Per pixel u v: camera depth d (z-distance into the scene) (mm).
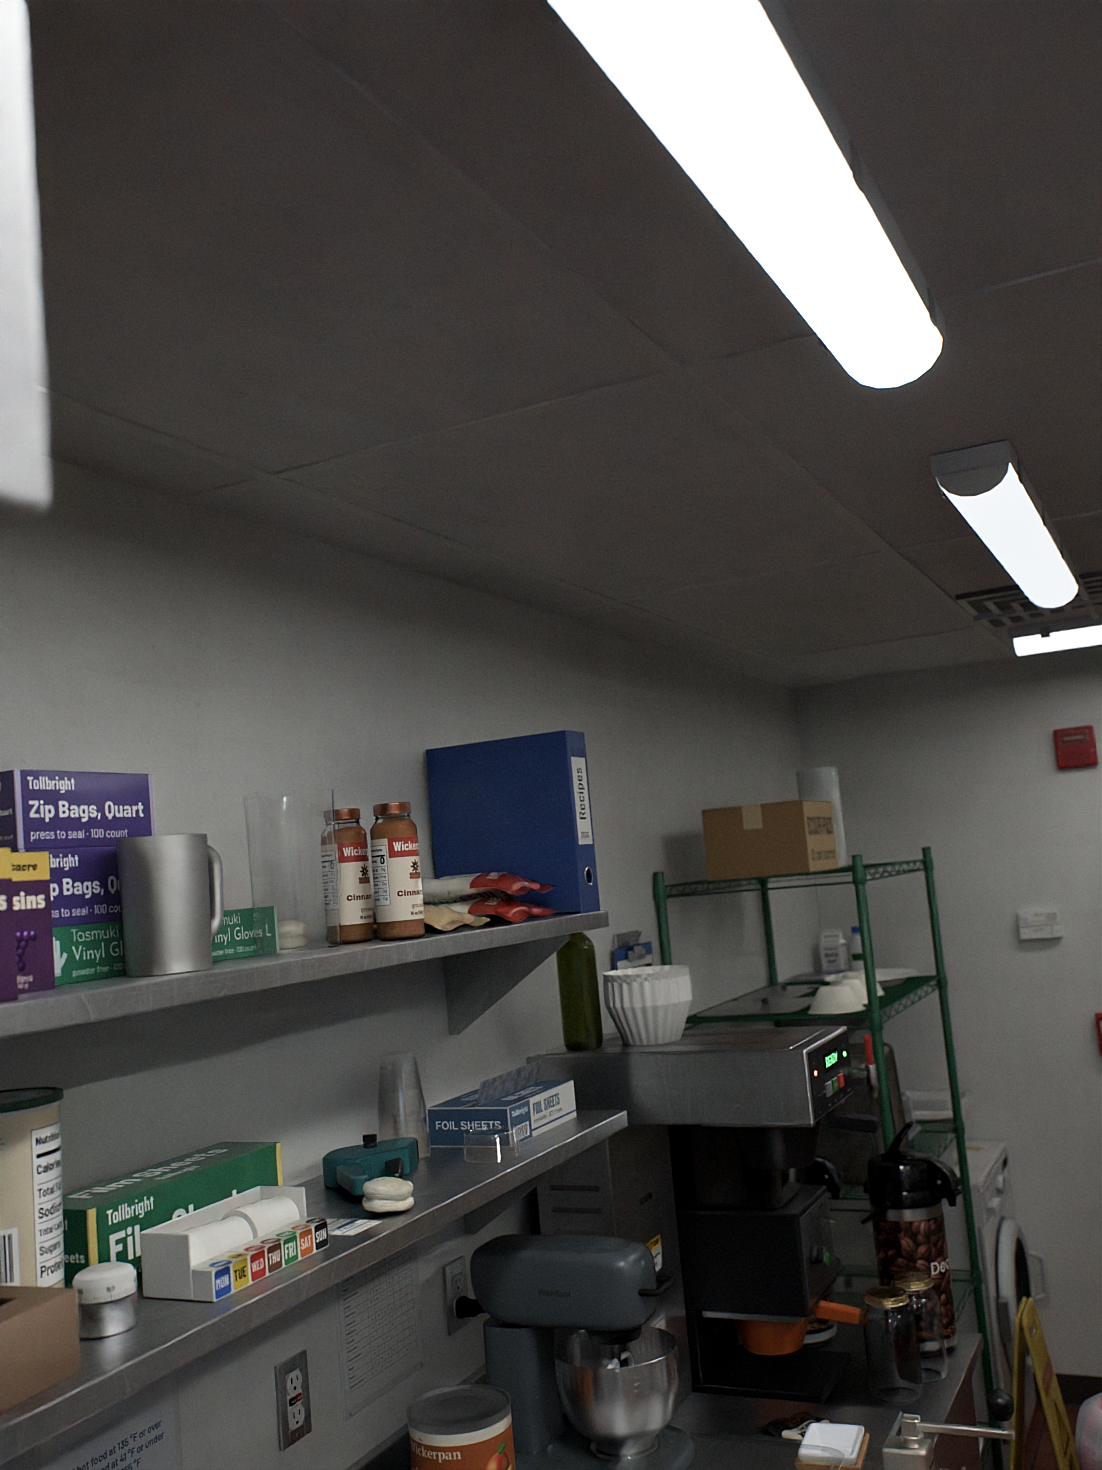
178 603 1924
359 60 965
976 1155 4272
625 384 1647
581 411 1741
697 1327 2719
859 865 3178
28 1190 1368
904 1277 2740
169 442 1704
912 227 1305
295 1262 1566
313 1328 1993
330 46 946
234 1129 1892
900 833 4691
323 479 1928
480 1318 2415
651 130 1091
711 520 2358
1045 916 4439
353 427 1724
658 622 3300
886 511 2405
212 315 1360
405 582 2501
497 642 2808
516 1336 2188
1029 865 4499
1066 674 4479
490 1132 2143
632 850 3324
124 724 1796
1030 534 2403
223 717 1982
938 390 1784
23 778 1438
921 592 3216
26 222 442
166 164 1077
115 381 1506
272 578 2133
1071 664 4474
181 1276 1457
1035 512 2349
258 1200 1665
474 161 1114
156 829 1826
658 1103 2420
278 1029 2006
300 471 1870
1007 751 4549
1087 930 4410
